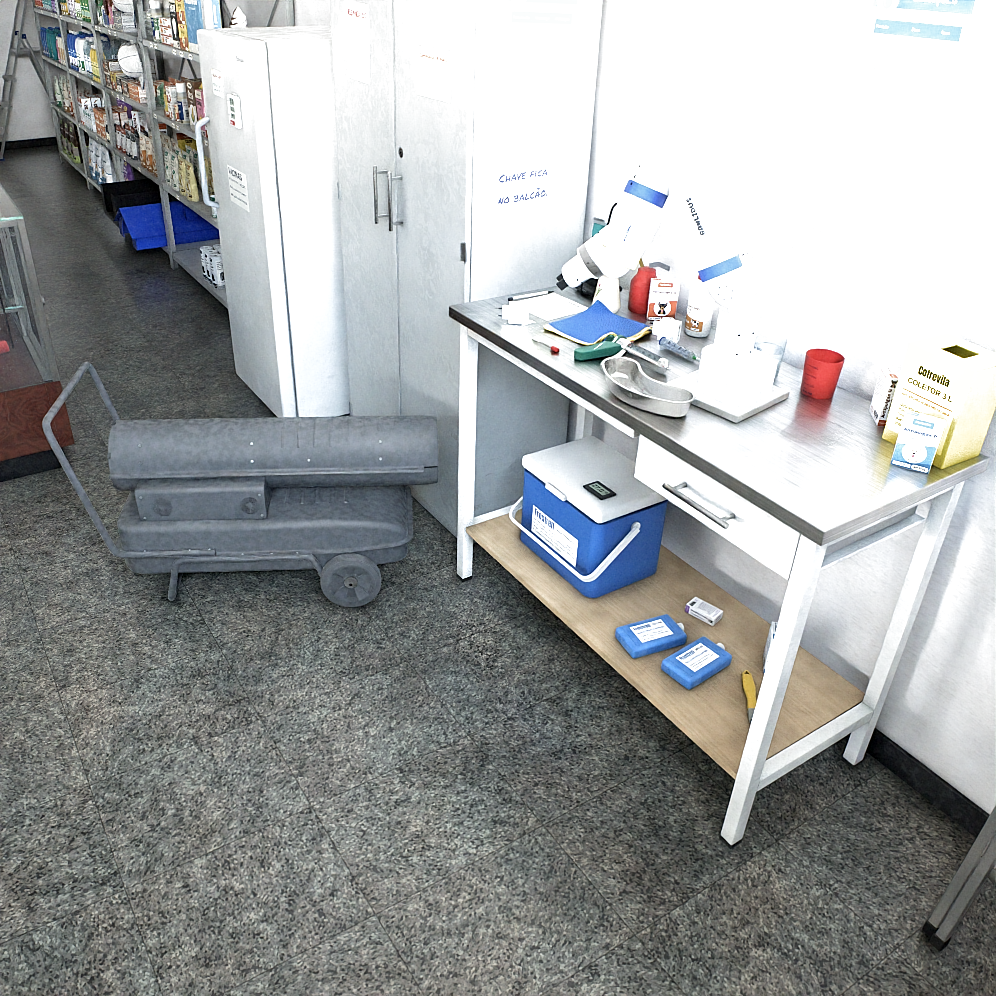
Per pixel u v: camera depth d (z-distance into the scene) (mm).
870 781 2093
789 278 2007
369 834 1928
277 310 3178
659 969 1684
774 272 2038
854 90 1742
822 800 2042
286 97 2847
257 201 3012
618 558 2308
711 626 2257
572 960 1695
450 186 2328
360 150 2707
